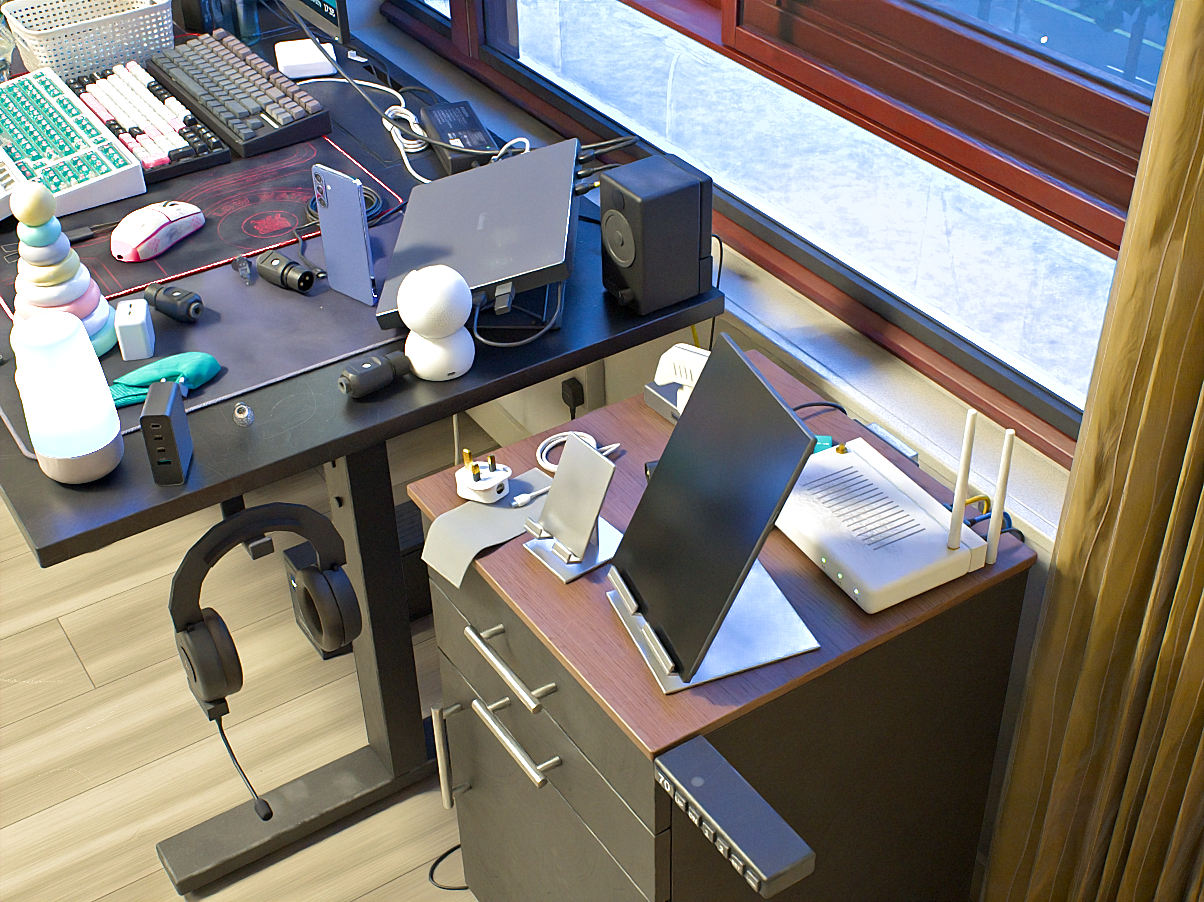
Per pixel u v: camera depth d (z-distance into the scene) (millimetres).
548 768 1488
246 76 2216
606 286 1788
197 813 2140
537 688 1480
